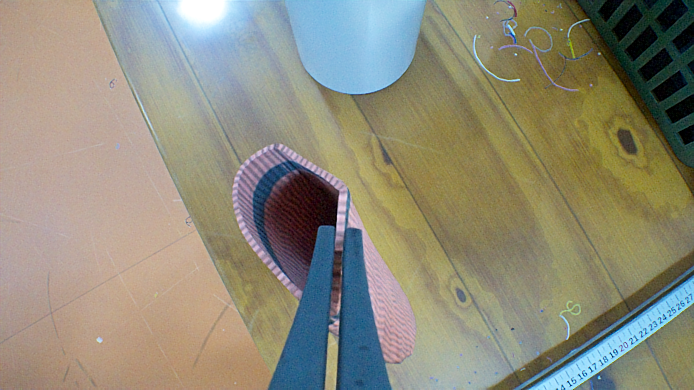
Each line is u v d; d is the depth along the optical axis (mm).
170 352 1127
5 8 1316
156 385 1114
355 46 330
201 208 405
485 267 388
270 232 151
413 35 356
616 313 376
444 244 392
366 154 407
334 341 383
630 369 368
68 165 1218
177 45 432
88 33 1283
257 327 387
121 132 1227
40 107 1251
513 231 392
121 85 1250
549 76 413
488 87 413
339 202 113
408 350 177
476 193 398
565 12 423
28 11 1309
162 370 1120
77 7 1301
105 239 1180
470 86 414
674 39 354
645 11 340
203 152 413
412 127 410
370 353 83
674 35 322
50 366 1130
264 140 413
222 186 408
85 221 1190
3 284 1170
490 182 399
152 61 431
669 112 393
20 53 1285
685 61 325
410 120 411
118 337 1137
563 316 378
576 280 383
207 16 436
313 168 129
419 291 387
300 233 172
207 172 410
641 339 348
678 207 389
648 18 341
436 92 414
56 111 1246
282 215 163
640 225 388
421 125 410
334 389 376
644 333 348
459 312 382
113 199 1197
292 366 80
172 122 419
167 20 437
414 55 421
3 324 1152
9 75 1274
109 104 1242
